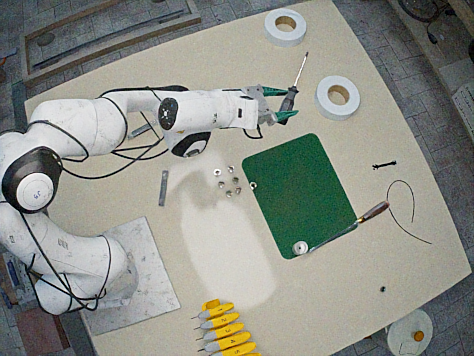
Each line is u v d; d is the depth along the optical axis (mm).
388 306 1171
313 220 1238
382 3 2342
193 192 1257
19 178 548
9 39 2219
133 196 1249
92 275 785
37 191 569
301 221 1237
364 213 1251
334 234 1228
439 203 1265
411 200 1265
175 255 1204
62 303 786
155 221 1230
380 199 1264
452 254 1217
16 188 548
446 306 1836
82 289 796
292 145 1302
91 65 2159
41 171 572
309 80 1372
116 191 1252
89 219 1225
